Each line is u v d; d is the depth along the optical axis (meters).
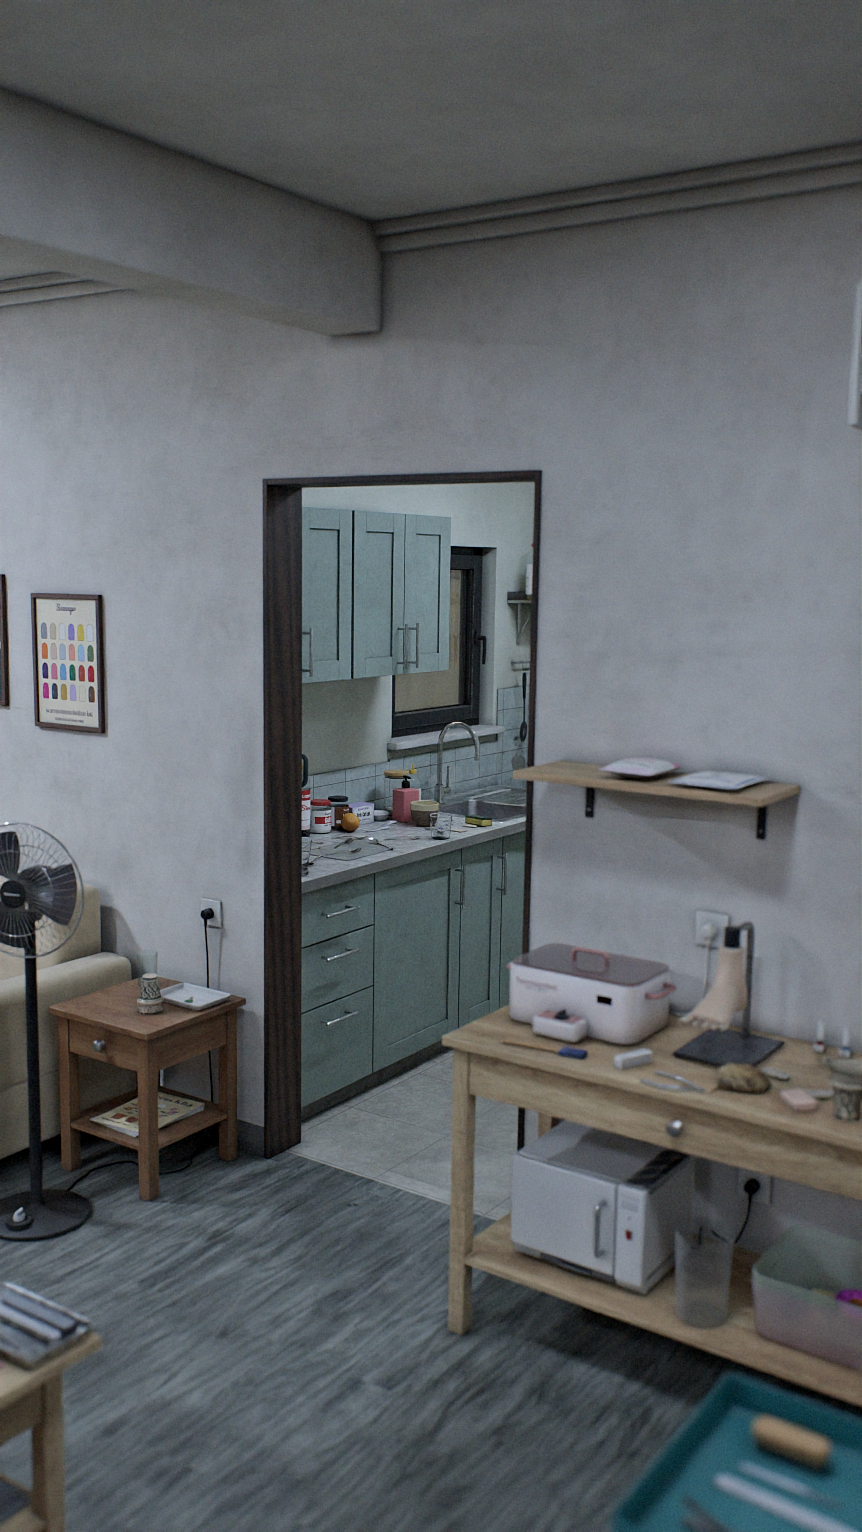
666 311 3.269
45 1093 4.255
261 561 4.072
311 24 2.342
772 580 3.197
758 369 3.160
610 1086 3.016
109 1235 3.832
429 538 5.272
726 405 3.212
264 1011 4.267
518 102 2.710
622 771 3.231
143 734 4.439
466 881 5.268
